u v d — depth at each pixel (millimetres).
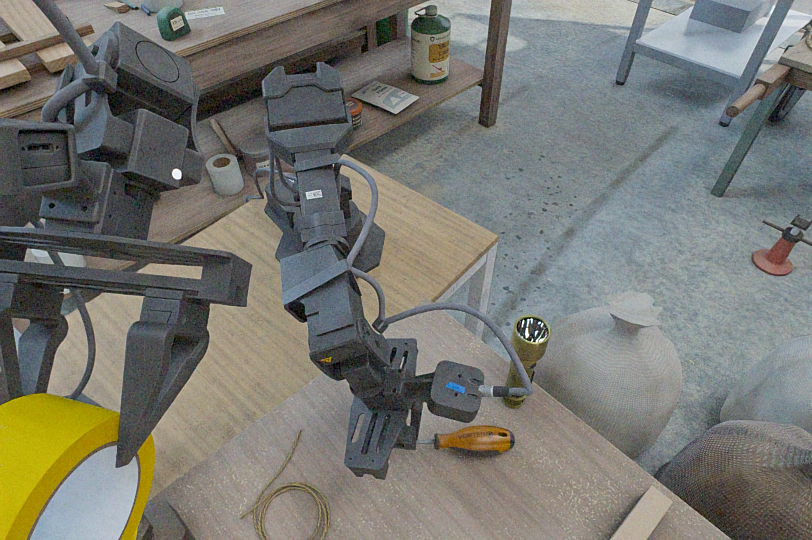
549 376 1178
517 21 3172
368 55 2427
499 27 2058
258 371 838
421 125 2422
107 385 825
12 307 263
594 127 2388
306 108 618
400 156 2261
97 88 258
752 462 950
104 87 258
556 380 1161
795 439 963
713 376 1514
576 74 2721
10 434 235
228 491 592
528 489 589
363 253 1000
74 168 216
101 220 252
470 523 565
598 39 2991
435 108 2519
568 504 578
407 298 935
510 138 2340
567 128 2386
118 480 297
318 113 616
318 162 573
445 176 2162
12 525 210
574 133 2358
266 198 1128
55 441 235
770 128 2360
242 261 279
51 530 290
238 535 560
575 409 1164
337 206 545
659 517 544
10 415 245
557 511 573
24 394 277
